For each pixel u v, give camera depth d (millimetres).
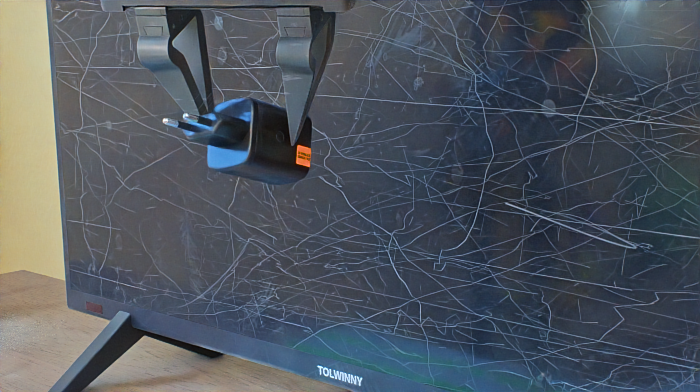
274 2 710
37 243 1706
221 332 1019
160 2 730
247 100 757
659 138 705
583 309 758
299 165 774
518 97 772
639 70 709
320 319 930
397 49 839
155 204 1060
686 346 711
